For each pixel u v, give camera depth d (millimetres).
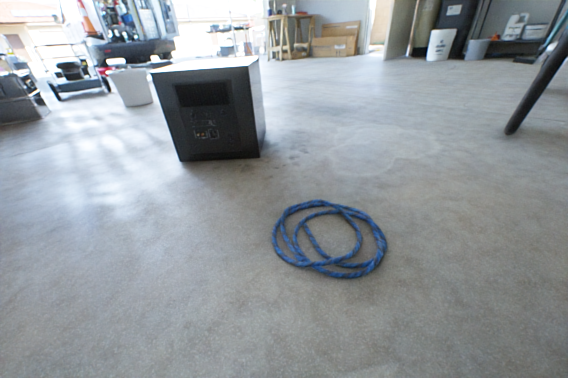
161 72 862
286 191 810
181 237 653
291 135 1258
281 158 1030
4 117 1861
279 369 379
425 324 421
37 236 699
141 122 1679
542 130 1090
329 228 643
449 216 650
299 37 5723
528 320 415
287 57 5133
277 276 526
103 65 5563
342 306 459
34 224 750
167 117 954
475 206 678
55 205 835
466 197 715
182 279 536
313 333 421
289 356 393
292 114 1588
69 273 573
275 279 520
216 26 7561
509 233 585
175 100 916
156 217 737
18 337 451
